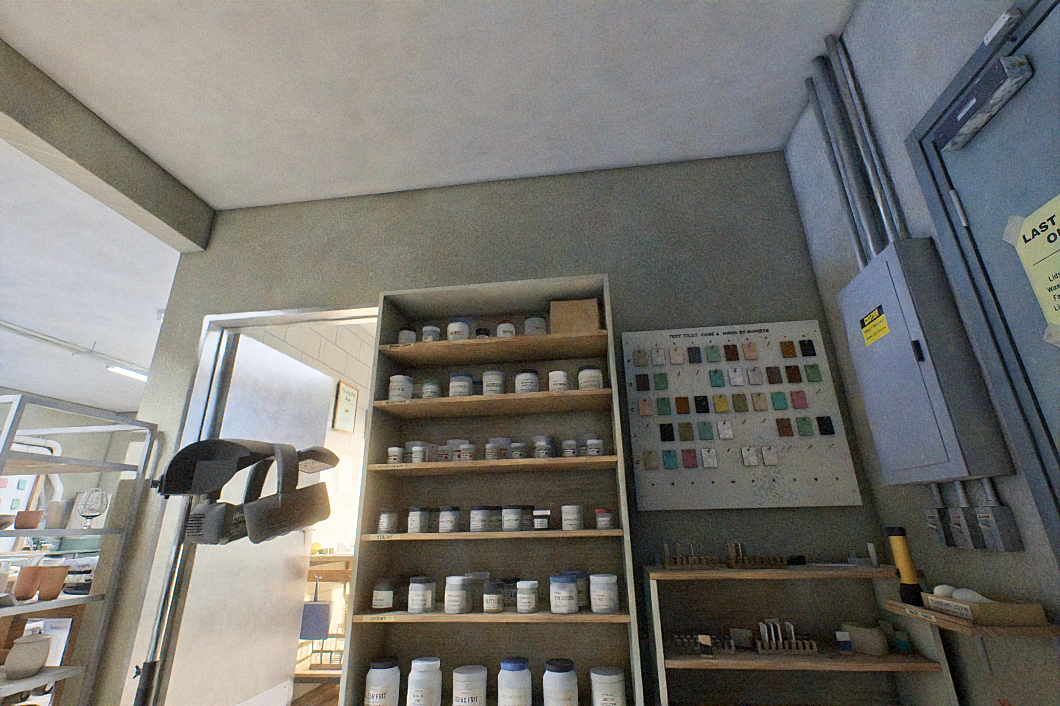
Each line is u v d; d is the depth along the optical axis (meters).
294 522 1.607
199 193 2.507
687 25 1.708
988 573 1.239
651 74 1.893
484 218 2.392
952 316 1.278
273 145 2.203
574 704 1.464
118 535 2.077
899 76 1.454
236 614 2.361
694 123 2.133
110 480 6.726
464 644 1.753
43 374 5.314
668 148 2.274
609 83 1.928
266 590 2.572
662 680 1.411
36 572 1.898
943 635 1.420
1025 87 1.056
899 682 1.535
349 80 1.890
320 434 3.154
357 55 1.790
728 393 1.913
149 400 2.287
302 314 2.337
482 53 1.793
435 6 1.627
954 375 1.227
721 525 1.783
